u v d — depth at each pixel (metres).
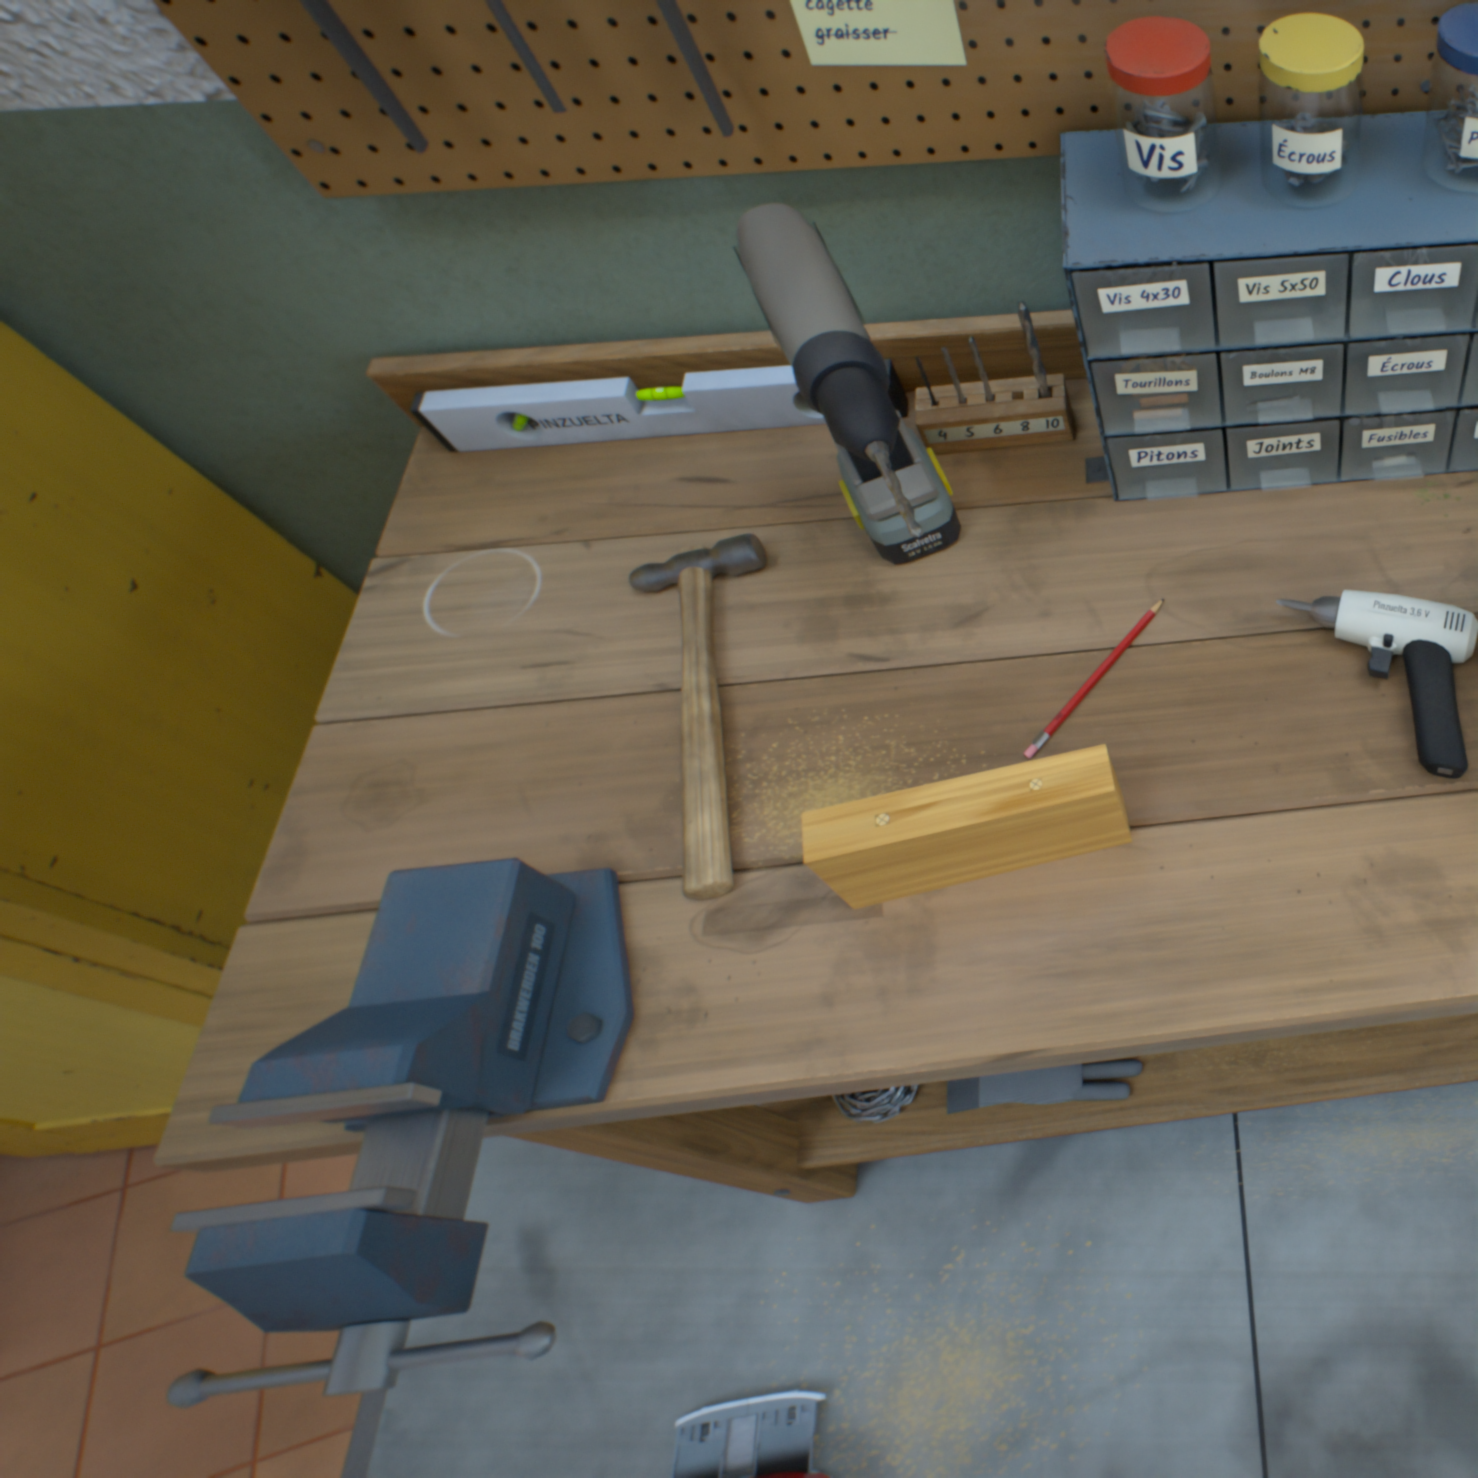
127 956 0.928
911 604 0.894
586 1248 1.455
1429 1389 1.394
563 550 0.914
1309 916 0.770
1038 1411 1.374
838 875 0.715
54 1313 1.407
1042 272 0.954
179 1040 1.141
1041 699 0.853
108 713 0.905
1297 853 0.793
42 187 0.788
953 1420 1.368
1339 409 0.896
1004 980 0.744
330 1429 1.352
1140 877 0.782
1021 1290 1.440
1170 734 0.840
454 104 0.749
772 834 0.793
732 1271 1.445
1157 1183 1.508
